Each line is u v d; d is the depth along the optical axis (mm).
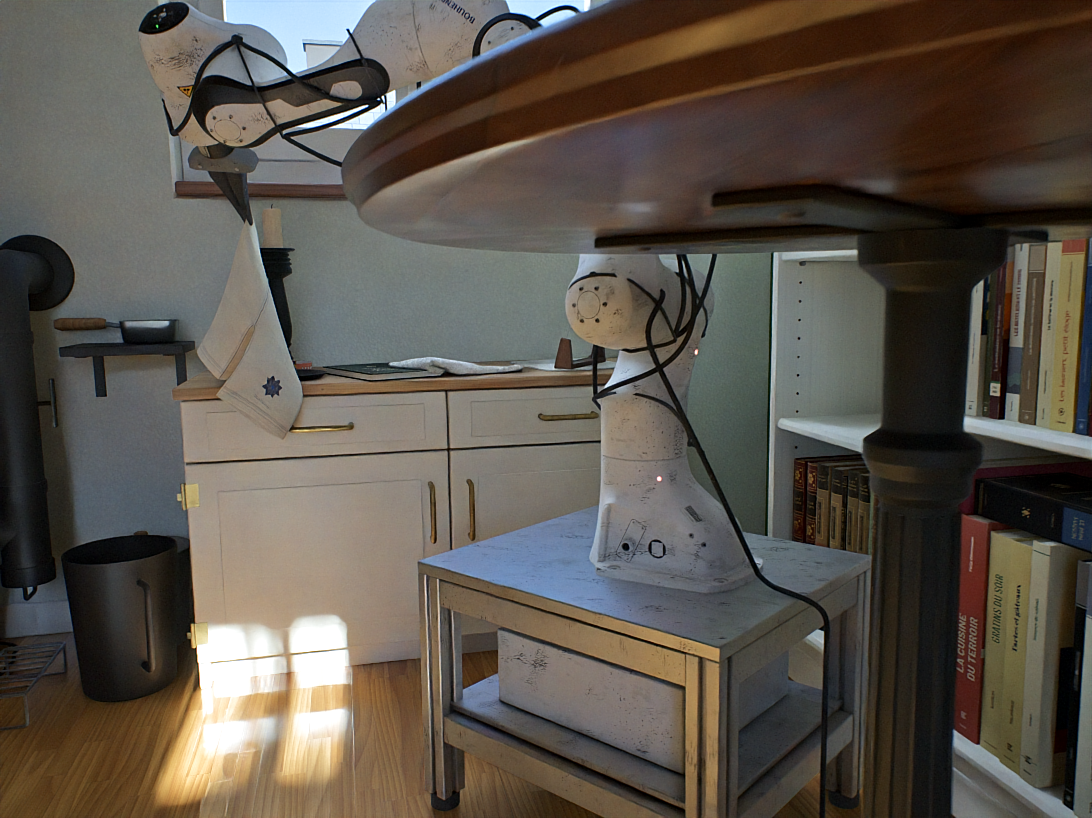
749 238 573
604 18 200
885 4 159
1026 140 242
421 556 1608
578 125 225
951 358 512
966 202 419
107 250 1780
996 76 168
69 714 1487
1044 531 1007
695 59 190
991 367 1075
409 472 1586
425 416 1579
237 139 1155
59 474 1814
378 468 1572
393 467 1578
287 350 1485
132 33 1741
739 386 2137
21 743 1394
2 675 1646
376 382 1544
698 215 467
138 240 1791
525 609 1042
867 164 284
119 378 1816
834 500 1430
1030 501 1025
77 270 1772
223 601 1540
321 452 1546
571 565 1133
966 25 152
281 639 1572
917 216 430
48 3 1702
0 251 1598
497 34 1032
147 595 1479
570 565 1133
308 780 1272
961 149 256
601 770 1015
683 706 985
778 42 175
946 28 155
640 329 1028
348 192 455
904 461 516
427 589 1159
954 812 1160
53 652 1747
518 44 229
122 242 1784
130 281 1797
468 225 514
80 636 1515
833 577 1073
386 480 1578
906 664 540
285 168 1911
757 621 934
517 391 1612
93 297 1785
